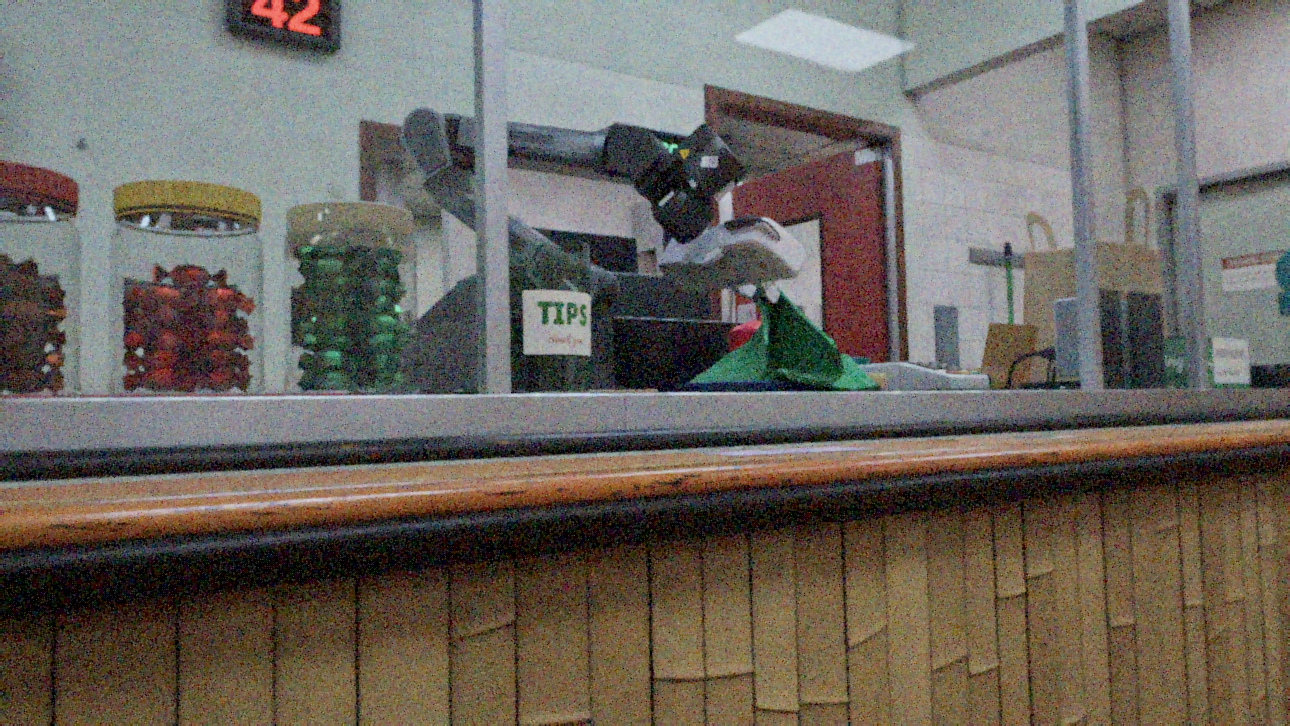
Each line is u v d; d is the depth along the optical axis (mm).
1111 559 1026
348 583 569
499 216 815
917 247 4137
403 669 582
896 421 1038
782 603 758
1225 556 1170
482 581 616
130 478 611
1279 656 1231
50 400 614
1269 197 4622
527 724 628
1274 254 4600
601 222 6845
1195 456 1054
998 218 4475
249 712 532
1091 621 998
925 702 846
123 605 500
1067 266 2260
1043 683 945
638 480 639
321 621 557
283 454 667
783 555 762
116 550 463
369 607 574
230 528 497
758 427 923
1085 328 1326
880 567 825
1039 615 948
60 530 452
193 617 519
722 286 1168
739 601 733
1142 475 997
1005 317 4463
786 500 707
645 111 3356
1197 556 1130
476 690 610
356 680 574
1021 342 2191
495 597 620
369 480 562
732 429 902
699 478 668
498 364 807
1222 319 4795
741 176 1068
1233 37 4691
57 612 468
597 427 844
